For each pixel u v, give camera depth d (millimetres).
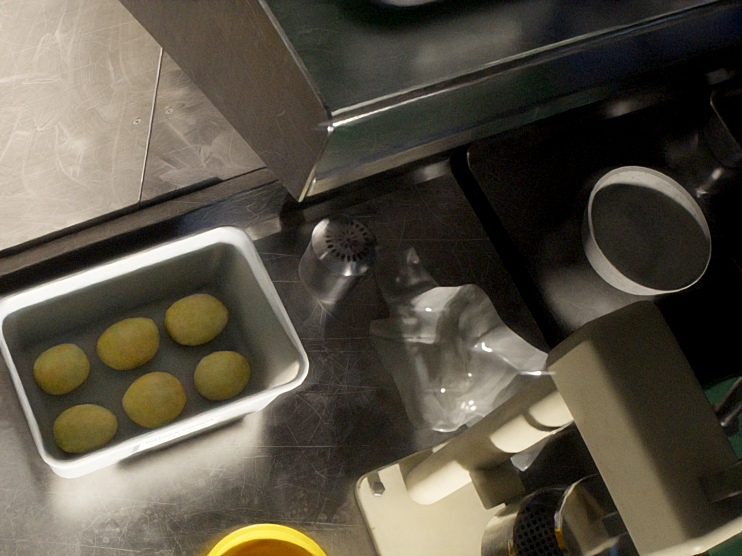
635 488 600
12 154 819
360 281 1082
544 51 442
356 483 1009
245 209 1044
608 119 1140
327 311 1073
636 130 1135
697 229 1032
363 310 1072
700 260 1018
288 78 446
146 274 1004
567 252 1088
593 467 1013
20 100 750
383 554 979
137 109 823
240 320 1049
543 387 694
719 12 501
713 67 1134
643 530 604
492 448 799
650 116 1141
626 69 489
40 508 1018
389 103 435
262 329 999
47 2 651
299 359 934
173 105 837
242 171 1007
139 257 968
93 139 843
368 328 1066
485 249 1090
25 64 709
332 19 500
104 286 996
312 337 1064
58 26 680
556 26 498
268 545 978
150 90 802
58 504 1019
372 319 1069
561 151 1127
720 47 495
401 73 489
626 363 592
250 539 968
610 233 1090
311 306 1075
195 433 1019
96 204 960
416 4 503
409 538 982
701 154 1124
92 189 928
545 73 489
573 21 499
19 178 860
